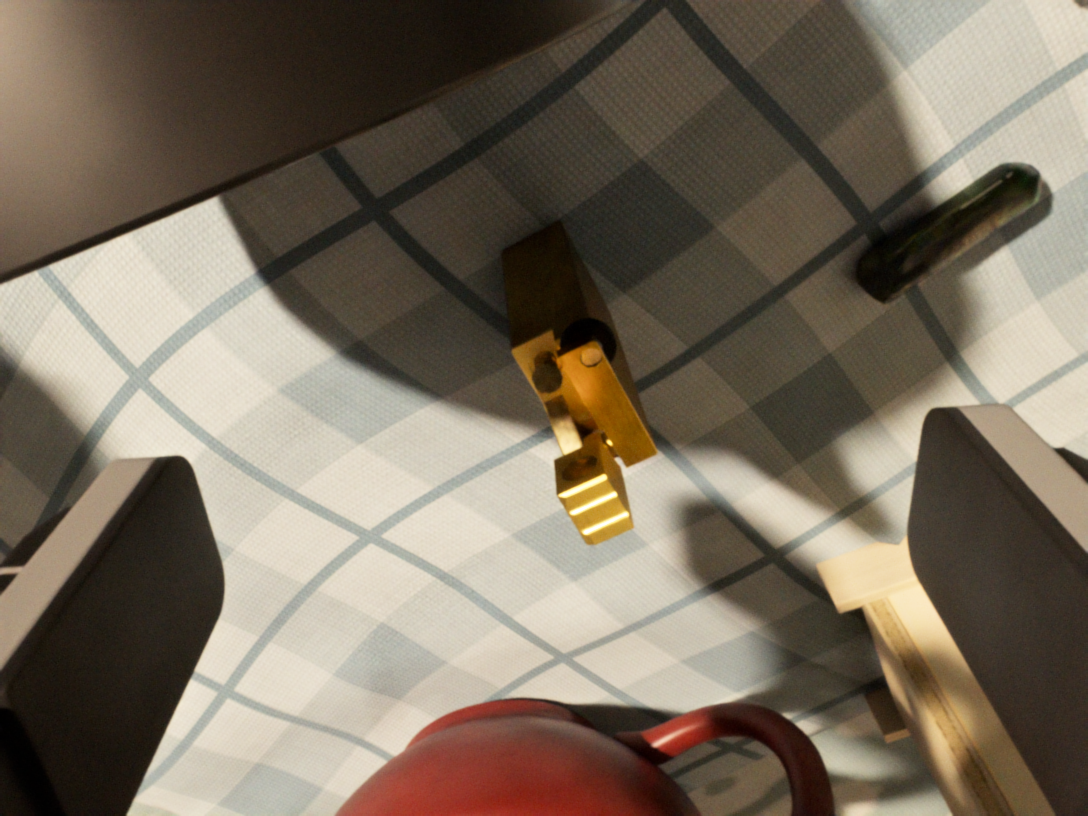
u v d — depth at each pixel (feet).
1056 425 0.642
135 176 0.194
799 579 0.703
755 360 0.599
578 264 0.505
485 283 0.558
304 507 0.643
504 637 0.714
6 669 0.221
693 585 0.701
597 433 0.434
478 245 0.545
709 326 0.583
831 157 0.528
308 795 0.805
